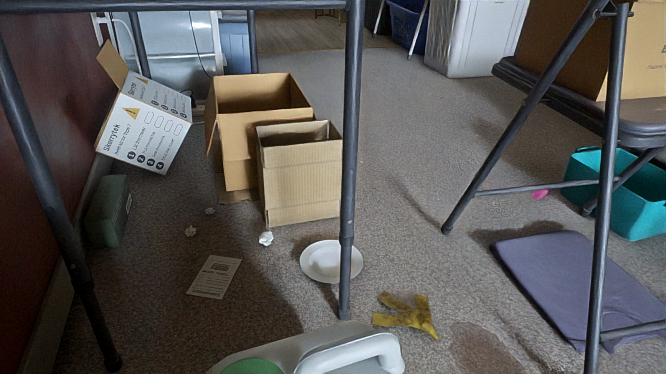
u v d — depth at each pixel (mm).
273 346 480
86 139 1155
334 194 1108
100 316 678
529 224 1153
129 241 1034
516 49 2842
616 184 1070
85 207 1030
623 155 1275
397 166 1404
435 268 991
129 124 1185
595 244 644
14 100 489
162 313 850
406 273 973
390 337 436
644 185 1225
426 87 2104
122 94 1138
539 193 1281
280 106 1477
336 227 1111
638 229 1078
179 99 1333
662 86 702
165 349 780
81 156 1092
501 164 1441
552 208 1223
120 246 1017
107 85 1486
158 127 1214
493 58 2245
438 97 1986
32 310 719
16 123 501
